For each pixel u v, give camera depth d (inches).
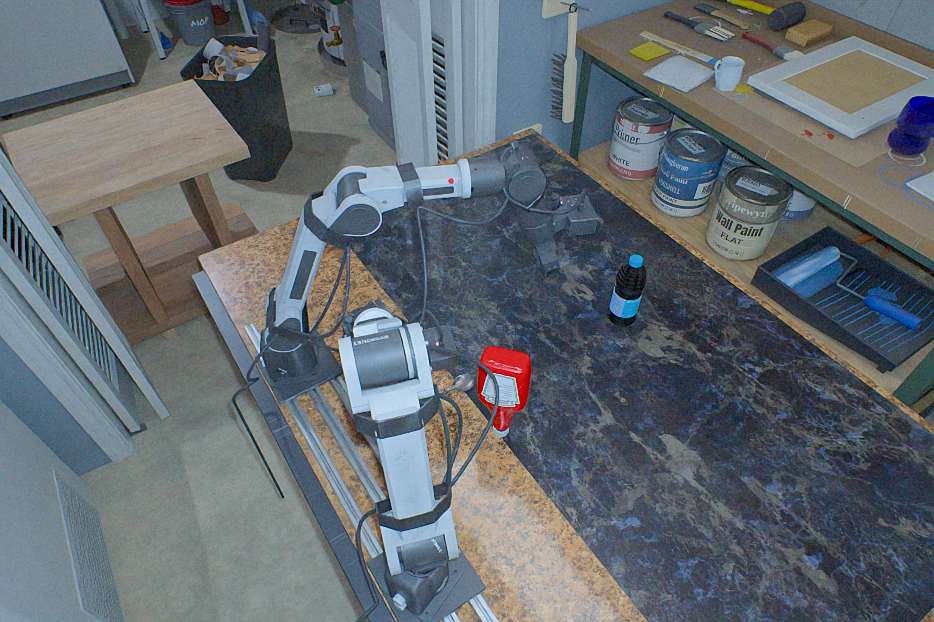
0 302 53.50
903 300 60.21
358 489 40.47
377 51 102.81
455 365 39.92
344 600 62.68
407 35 66.85
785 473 40.92
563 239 56.51
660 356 47.48
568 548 37.78
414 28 63.13
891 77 58.39
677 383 45.79
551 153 65.59
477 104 68.44
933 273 65.14
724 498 39.80
